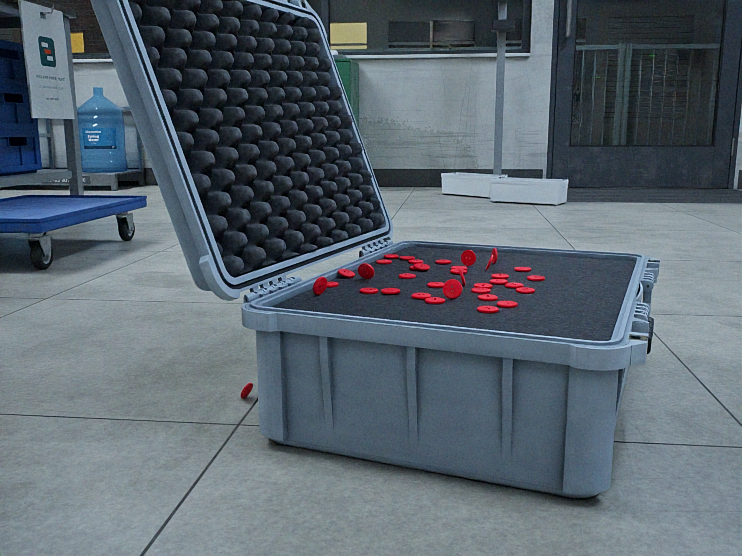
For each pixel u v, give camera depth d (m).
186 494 0.707
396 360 0.729
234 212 0.850
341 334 0.735
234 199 0.871
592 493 0.677
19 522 0.657
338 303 0.829
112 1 0.765
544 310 0.795
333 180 1.121
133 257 2.010
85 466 0.766
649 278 0.932
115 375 1.049
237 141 0.892
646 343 0.651
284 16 1.115
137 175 4.516
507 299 0.845
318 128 1.113
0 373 1.058
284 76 1.039
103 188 4.339
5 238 2.365
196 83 0.855
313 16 1.212
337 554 0.607
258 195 0.917
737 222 2.714
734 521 0.656
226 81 0.904
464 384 0.707
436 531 0.641
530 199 3.357
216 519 0.662
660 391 0.979
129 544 0.622
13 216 1.843
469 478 0.731
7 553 0.609
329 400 0.767
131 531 0.642
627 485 0.722
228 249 0.831
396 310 0.796
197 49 0.893
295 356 0.775
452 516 0.666
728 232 2.456
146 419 0.890
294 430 0.798
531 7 4.131
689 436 0.836
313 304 0.824
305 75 1.126
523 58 4.154
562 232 2.467
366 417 0.759
